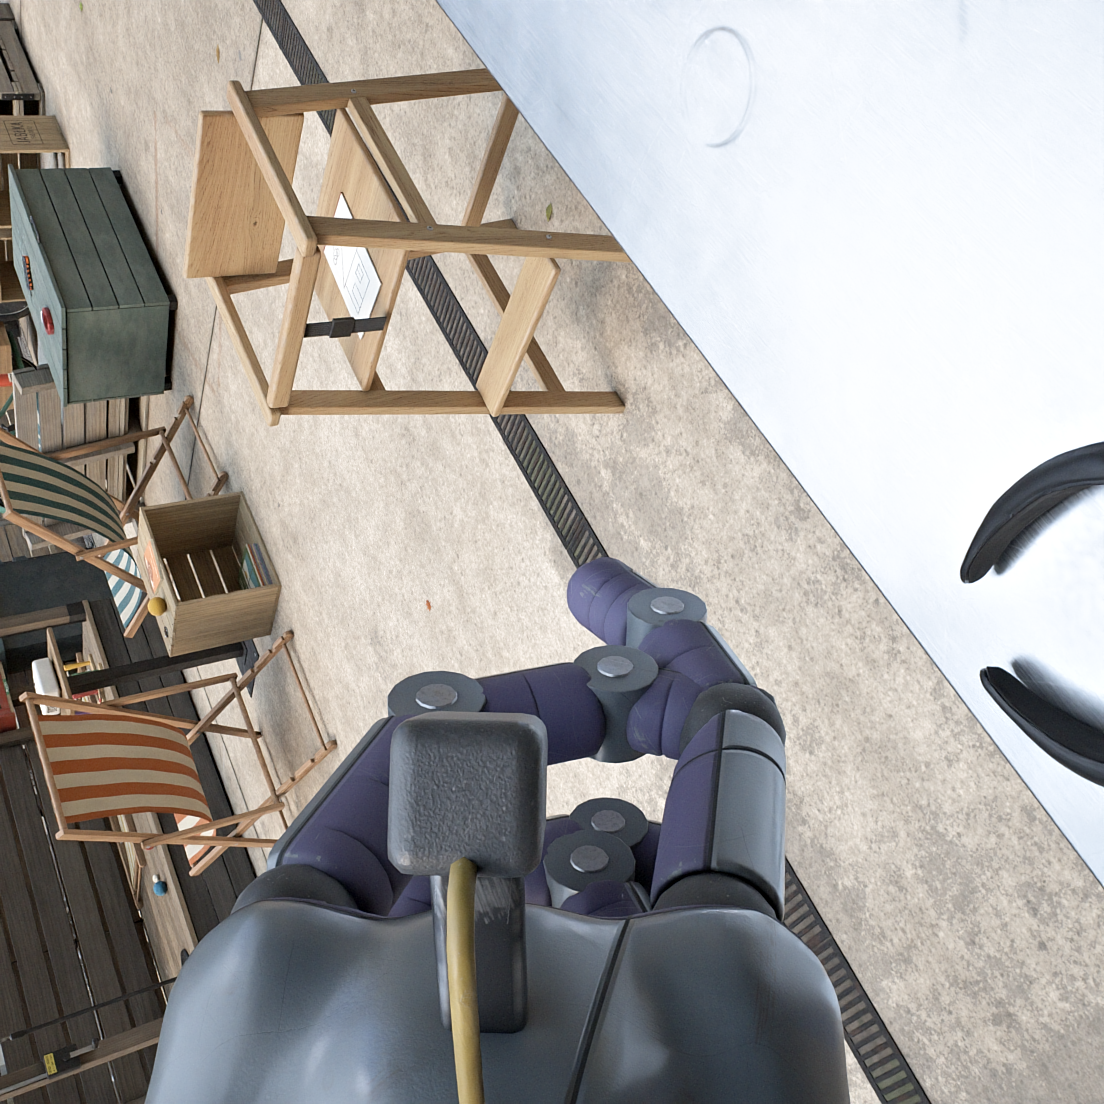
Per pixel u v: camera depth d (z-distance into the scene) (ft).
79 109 20.148
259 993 0.564
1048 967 5.565
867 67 1.848
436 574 10.844
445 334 9.745
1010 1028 5.841
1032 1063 5.760
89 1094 20.300
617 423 7.832
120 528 17.258
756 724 0.778
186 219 15.761
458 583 10.466
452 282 9.493
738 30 2.078
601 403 7.659
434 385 10.136
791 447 2.160
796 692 6.769
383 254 6.419
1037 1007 5.667
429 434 10.409
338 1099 0.518
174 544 16.074
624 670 0.838
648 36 2.292
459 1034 0.432
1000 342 1.732
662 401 7.357
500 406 7.202
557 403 7.529
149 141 16.638
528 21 2.641
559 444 8.526
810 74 1.952
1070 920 5.404
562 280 8.086
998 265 1.711
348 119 6.548
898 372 1.909
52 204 17.489
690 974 0.566
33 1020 20.790
